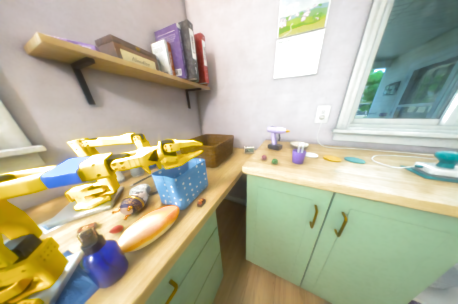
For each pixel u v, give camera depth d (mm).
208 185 557
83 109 520
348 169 478
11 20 369
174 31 667
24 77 397
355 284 499
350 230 427
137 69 537
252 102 945
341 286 533
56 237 327
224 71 949
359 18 592
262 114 947
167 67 718
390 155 620
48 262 204
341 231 408
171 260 283
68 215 378
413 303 646
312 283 604
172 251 292
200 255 437
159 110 825
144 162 227
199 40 770
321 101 767
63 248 300
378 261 425
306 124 847
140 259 276
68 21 459
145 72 577
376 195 348
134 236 282
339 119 750
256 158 601
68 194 387
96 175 193
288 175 439
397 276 416
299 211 485
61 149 482
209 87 1007
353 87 677
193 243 388
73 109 496
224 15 817
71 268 250
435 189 352
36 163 430
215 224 518
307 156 612
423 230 340
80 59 432
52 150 463
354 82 668
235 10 783
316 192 430
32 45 356
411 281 404
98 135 572
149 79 696
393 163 530
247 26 787
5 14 360
